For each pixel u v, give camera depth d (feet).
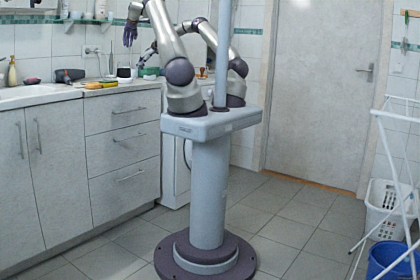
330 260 5.398
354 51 7.581
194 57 8.415
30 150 4.087
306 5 7.989
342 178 8.431
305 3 7.990
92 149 5.089
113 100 5.273
